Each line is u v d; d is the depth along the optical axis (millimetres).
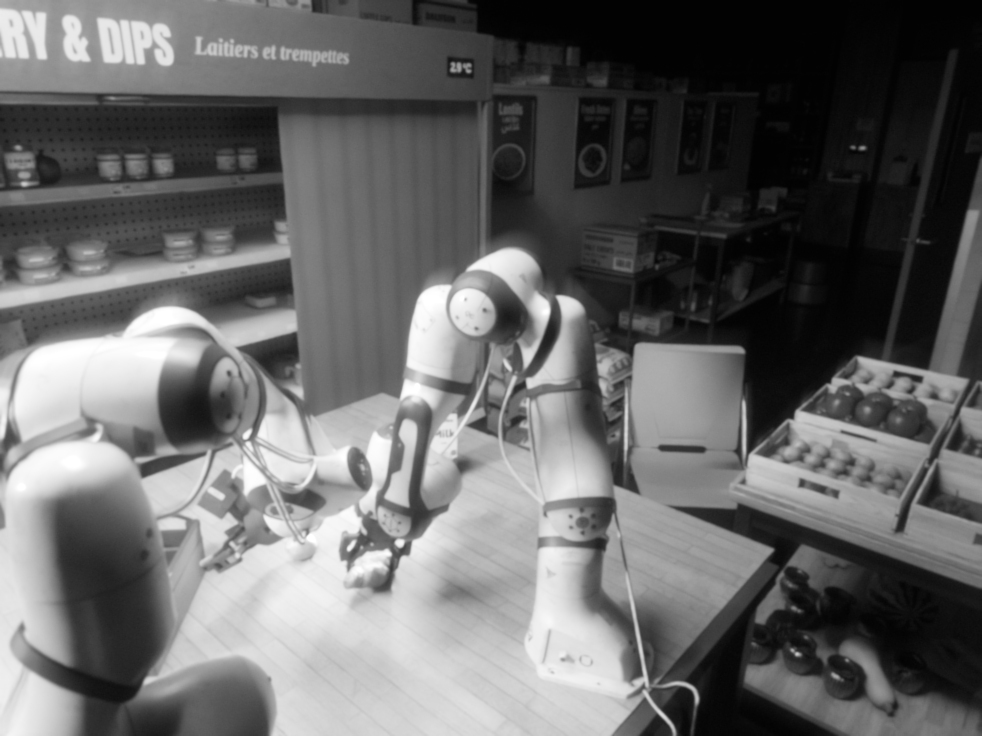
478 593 1393
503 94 3941
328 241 2342
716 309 5541
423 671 1199
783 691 2039
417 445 1117
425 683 1174
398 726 1093
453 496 1246
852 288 7512
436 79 2488
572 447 1053
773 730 2155
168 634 613
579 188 4742
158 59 1762
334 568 1459
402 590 1397
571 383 1031
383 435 1236
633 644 1183
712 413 2948
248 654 1229
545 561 1167
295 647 1247
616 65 4989
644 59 10845
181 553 1302
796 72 9483
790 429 2134
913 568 1692
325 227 2319
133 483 582
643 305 5879
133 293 2497
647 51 10857
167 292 2591
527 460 1916
